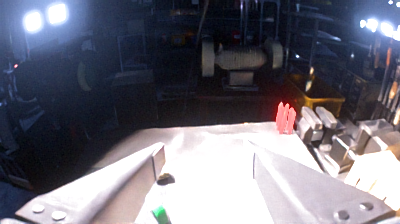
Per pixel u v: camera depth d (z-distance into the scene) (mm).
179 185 639
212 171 697
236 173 686
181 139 858
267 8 6487
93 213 51
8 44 5997
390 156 578
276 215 71
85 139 1737
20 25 6017
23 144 1255
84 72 1341
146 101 2381
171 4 6375
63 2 6004
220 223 512
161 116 2636
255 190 615
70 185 66
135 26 3662
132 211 78
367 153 811
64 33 6627
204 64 1206
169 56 5292
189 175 679
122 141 835
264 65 1388
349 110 1202
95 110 2771
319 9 4136
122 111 2363
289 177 74
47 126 2350
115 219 61
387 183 422
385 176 437
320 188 61
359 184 578
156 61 4904
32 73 1255
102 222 53
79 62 1327
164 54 5505
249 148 128
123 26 5861
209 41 1206
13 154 1124
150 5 6195
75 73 1282
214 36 6863
